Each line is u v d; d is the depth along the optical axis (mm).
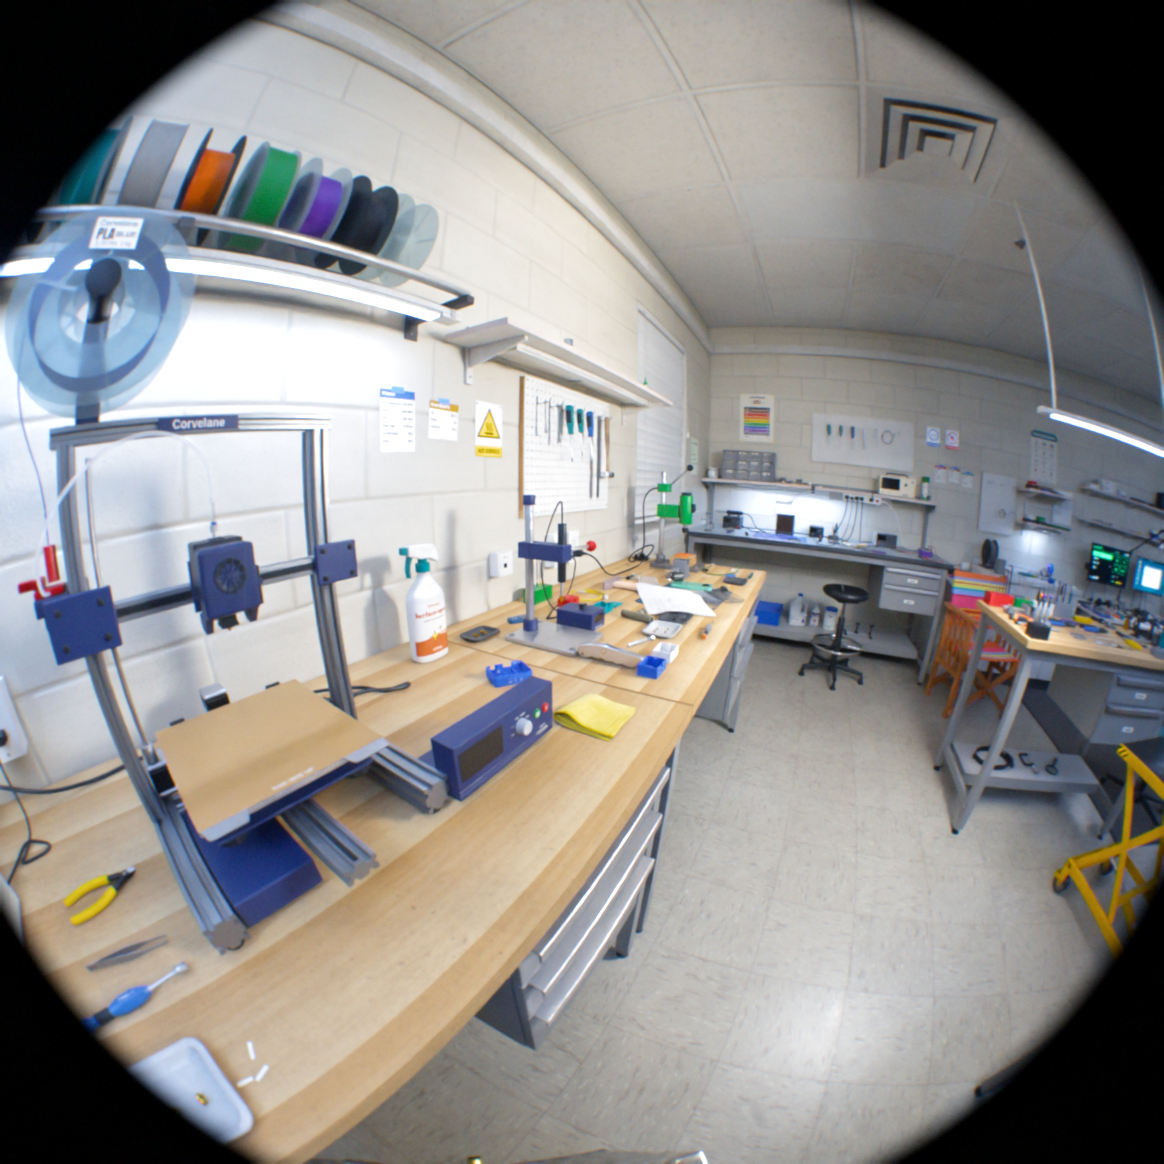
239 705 459
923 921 820
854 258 1651
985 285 1318
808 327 2873
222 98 239
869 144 759
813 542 2786
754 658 3058
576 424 1555
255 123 337
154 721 492
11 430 209
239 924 231
